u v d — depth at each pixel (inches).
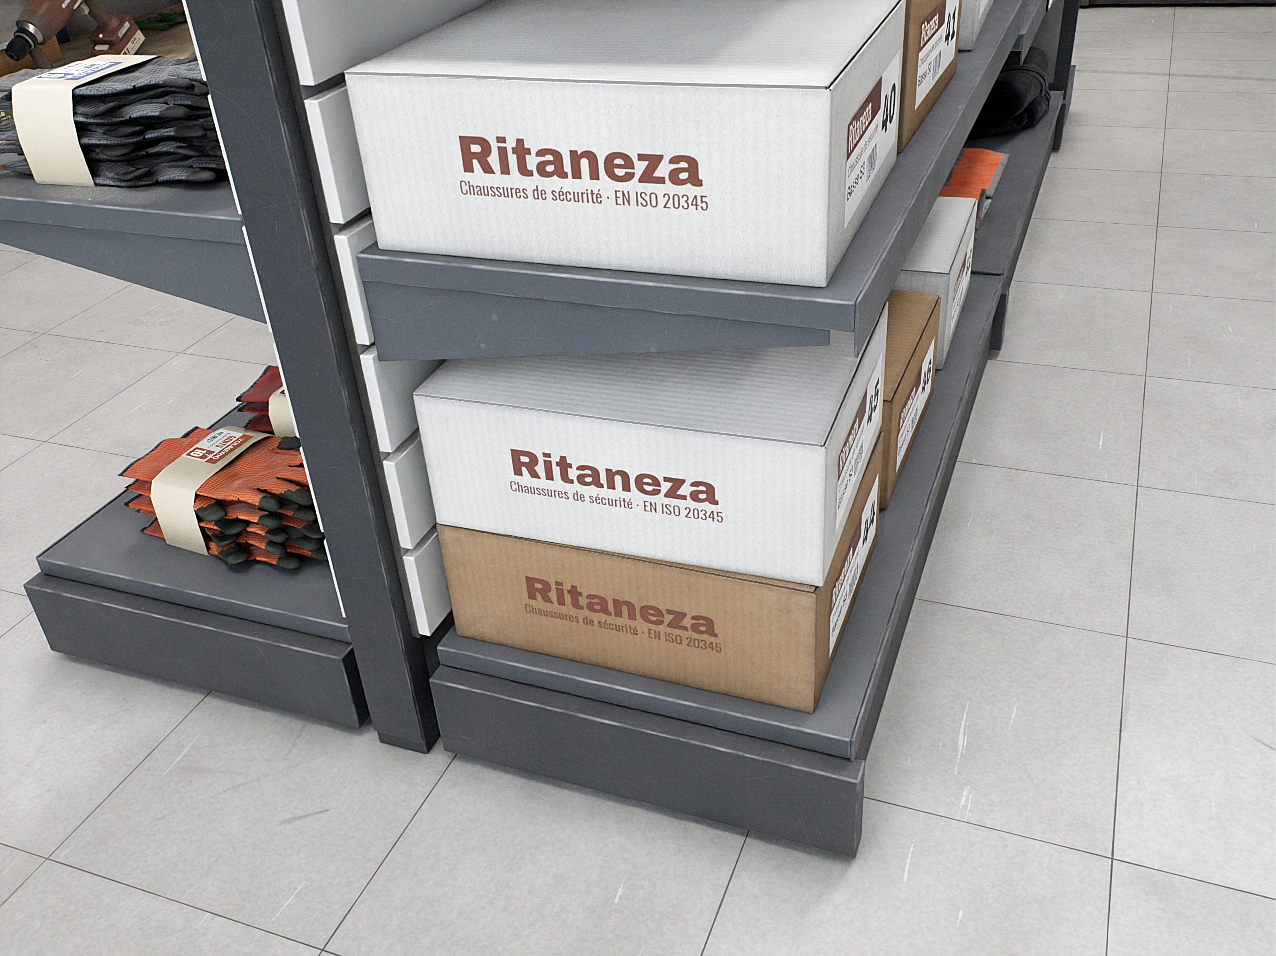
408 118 32.41
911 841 40.75
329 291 35.50
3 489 64.81
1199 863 39.30
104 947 39.41
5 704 49.93
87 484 64.67
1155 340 70.44
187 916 40.20
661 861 40.72
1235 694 45.65
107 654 50.40
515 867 40.93
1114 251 81.85
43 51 119.64
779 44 31.53
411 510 40.30
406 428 39.22
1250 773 42.35
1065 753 43.66
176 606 47.95
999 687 46.76
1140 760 43.16
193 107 39.50
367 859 41.67
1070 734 44.43
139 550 49.85
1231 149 97.51
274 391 54.79
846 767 38.26
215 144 38.80
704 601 38.14
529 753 43.26
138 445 67.97
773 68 29.51
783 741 39.12
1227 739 43.76
